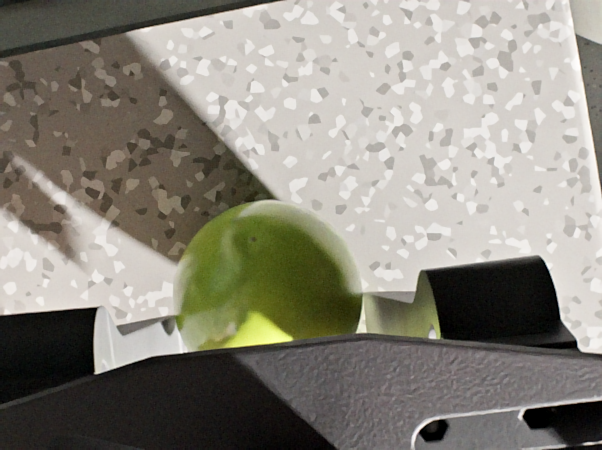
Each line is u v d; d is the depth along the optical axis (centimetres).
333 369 18.9
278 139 30.2
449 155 30.2
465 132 30.1
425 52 29.8
